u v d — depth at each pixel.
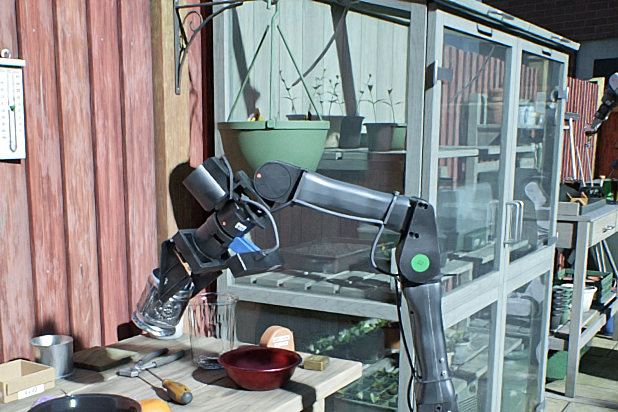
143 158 2.001
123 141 1.932
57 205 1.781
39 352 1.551
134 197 1.978
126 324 2.019
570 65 8.236
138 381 1.547
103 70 1.845
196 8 2.113
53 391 1.488
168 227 2.067
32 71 1.672
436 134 1.847
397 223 1.182
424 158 1.844
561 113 2.835
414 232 1.169
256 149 1.796
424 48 1.796
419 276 1.181
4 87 1.594
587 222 3.622
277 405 1.408
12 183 1.666
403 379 1.968
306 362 1.618
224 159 1.222
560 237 3.706
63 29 1.728
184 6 1.969
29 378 1.451
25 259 1.722
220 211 1.219
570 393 3.796
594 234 3.698
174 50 2.008
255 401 1.430
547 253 2.884
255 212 1.215
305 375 1.583
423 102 1.822
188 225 2.134
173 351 1.760
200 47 2.149
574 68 8.233
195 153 2.171
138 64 1.947
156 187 2.064
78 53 1.782
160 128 2.024
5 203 1.652
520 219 2.404
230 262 1.171
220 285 2.231
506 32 2.205
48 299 1.779
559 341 3.791
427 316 1.209
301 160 1.823
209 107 2.190
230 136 1.827
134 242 1.994
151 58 2.001
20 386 1.437
